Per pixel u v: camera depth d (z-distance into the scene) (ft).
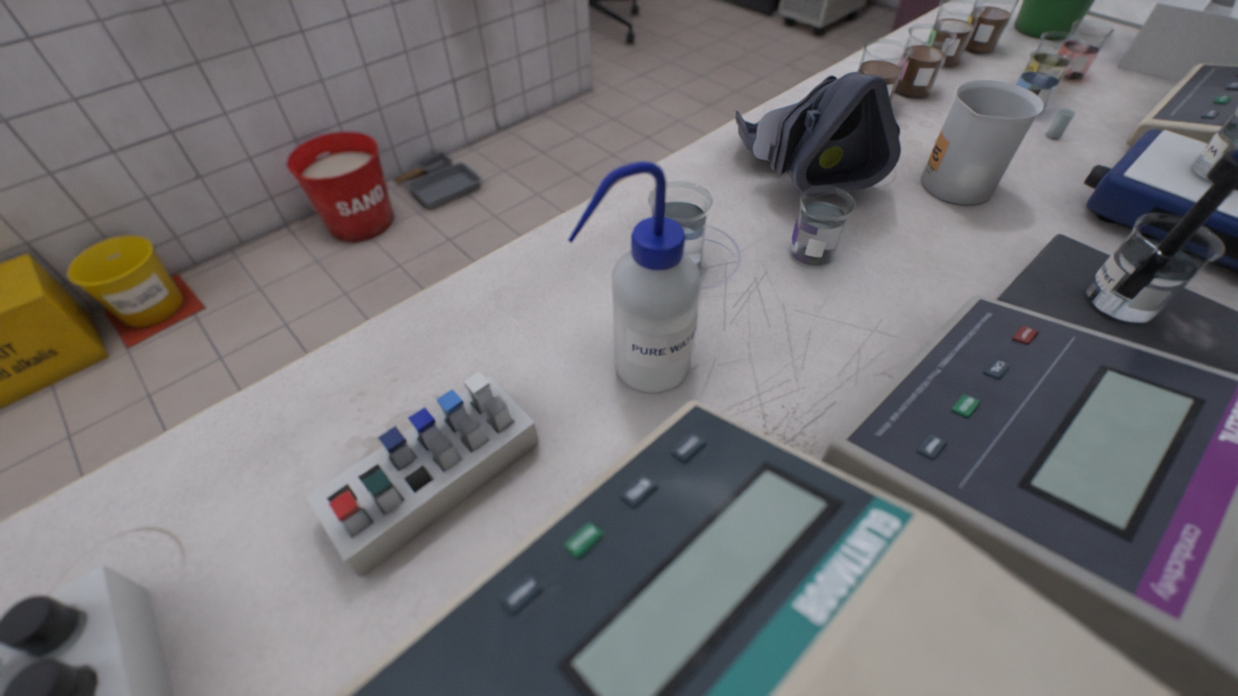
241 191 6.199
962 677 0.659
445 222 6.711
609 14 9.723
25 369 5.052
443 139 7.503
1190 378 1.192
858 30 9.989
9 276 5.005
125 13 4.837
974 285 1.697
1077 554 0.967
